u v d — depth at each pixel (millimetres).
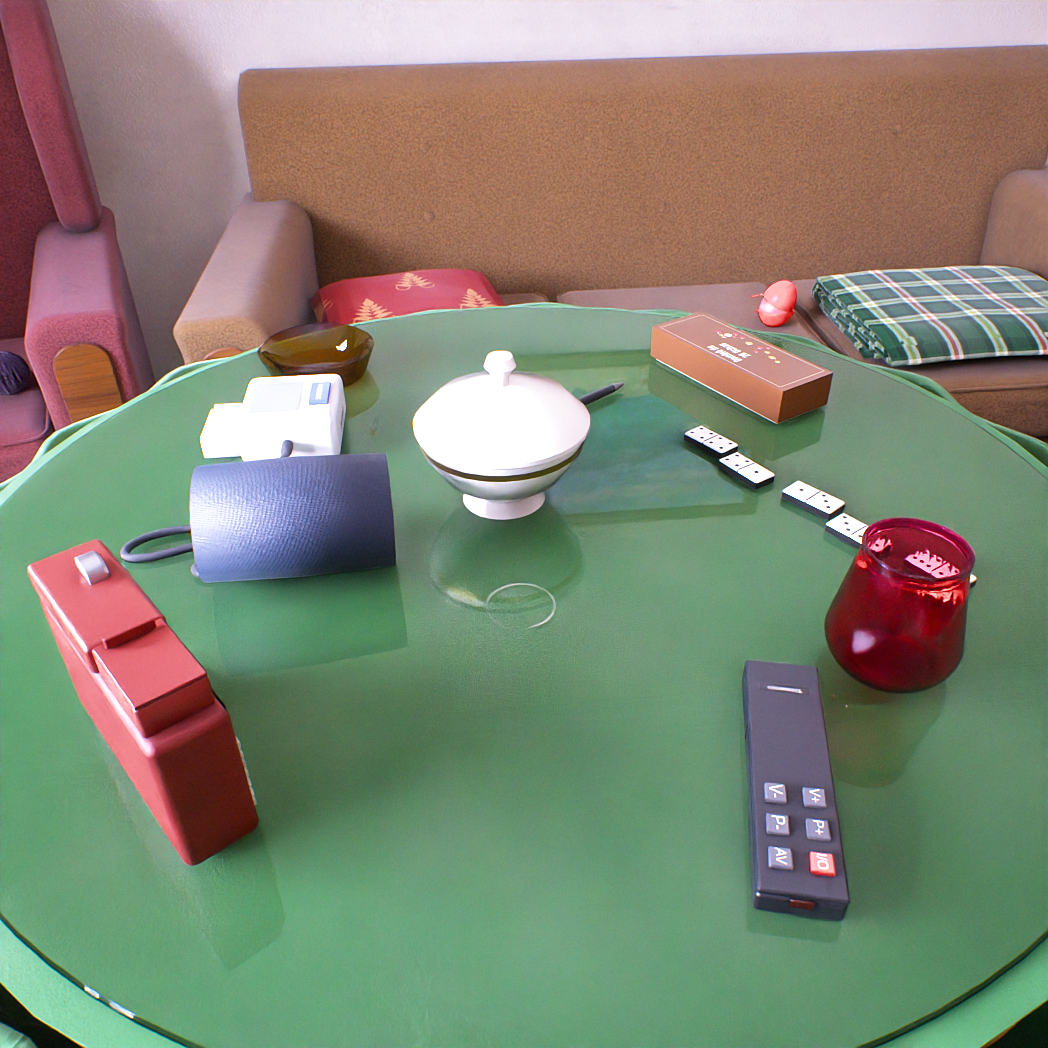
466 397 732
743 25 2039
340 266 2061
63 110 1634
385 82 1918
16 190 1827
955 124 2047
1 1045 445
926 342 1689
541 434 709
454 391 747
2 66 1730
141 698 446
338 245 2039
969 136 2062
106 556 545
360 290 1792
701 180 2050
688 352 967
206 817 488
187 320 1457
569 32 2012
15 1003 567
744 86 1969
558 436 715
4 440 1548
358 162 1962
